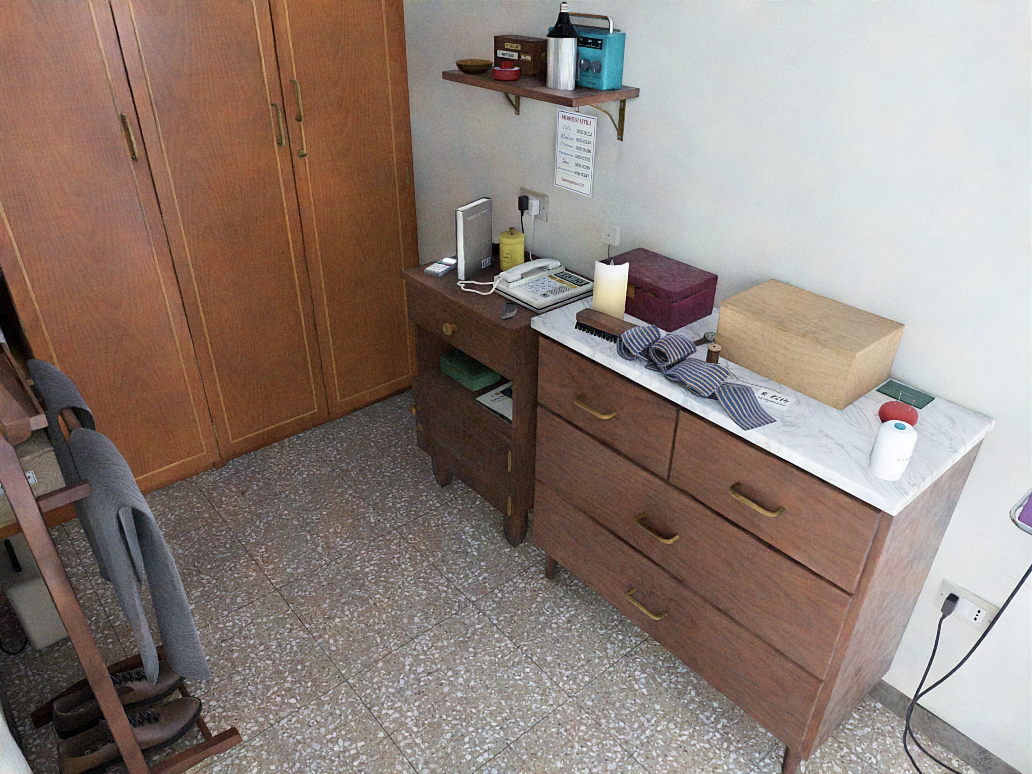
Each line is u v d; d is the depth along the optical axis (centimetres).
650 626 180.8
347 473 260.8
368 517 241.1
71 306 207.9
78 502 164.1
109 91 193.1
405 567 222.1
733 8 153.8
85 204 200.0
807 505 132.7
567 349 170.3
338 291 262.6
